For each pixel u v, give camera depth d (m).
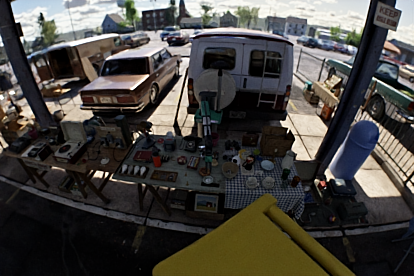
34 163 1.721
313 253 0.615
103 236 1.764
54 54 6.096
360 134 1.985
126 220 1.969
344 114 1.993
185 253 0.599
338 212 1.969
